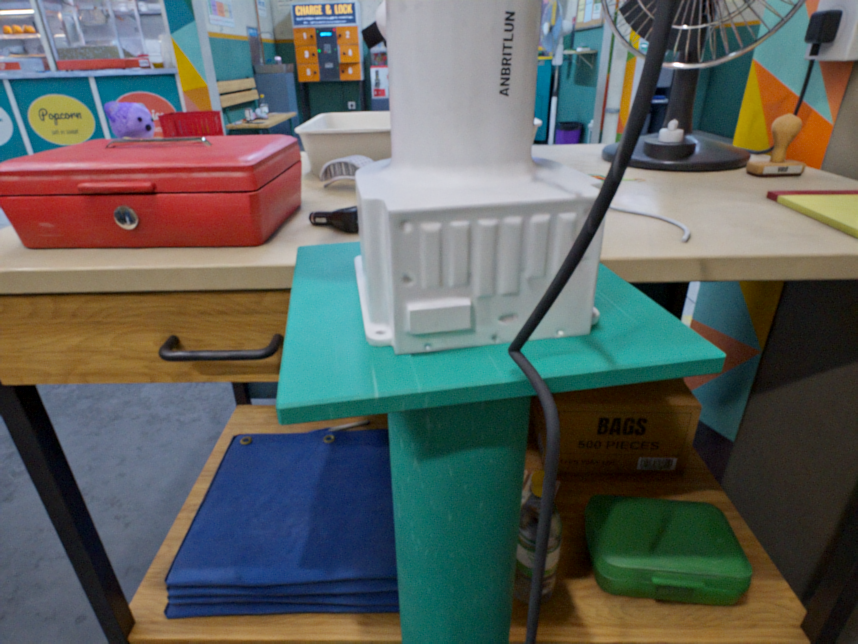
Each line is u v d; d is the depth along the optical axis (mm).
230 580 724
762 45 884
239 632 719
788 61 821
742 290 953
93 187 452
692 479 948
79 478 1303
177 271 446
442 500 349
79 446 1413
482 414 316
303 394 230
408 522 380
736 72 5704
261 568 737
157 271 447
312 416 228
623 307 298
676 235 476
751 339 929
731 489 1000
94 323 481
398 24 247
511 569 410
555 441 211
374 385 234
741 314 957
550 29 4151
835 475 742
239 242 478
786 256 426
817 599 669
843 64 713
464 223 232
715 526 765
